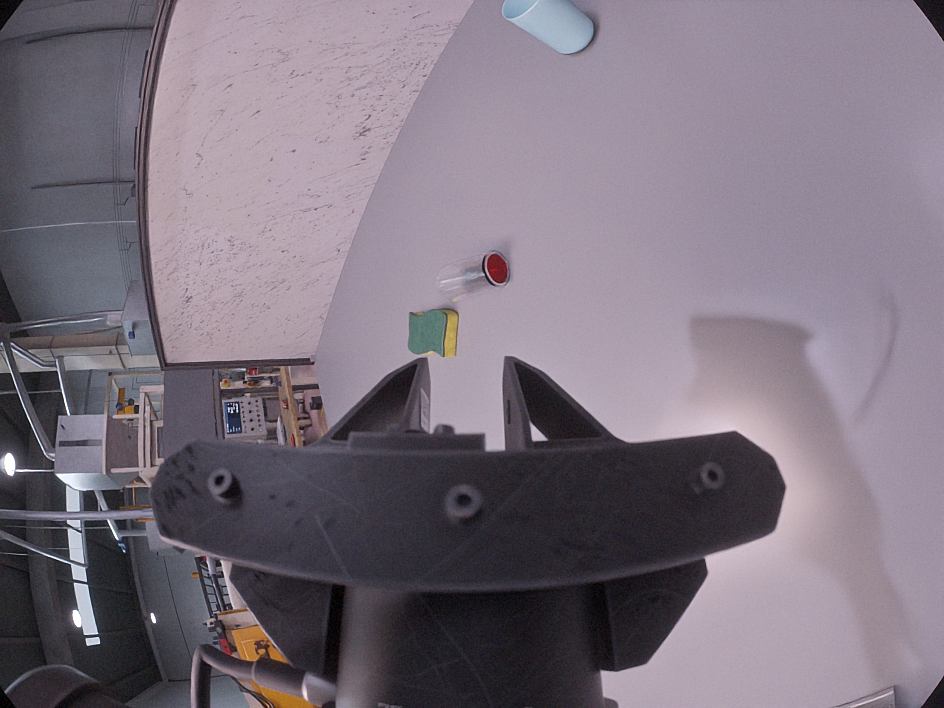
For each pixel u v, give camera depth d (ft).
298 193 2.354
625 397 1.082
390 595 0.170
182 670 27.166
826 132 0.471
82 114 8.514
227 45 1.203
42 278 13.470
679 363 0.933
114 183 13.287
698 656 0.757
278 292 3.054
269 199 2.271
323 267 3.072
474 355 1.682
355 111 2.008
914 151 0.259
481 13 1.505
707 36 0.654
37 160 7.910
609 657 0.172
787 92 0.524
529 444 0.255
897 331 0.408
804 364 0.633
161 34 0.866
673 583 0.198
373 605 0.170
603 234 1.115
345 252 3.047
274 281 2.929
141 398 9.238
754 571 0.685
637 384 1.047
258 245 2.547
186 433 4.479
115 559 27.193
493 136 1.510
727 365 0.814
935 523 0.248
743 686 0.586
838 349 0.553
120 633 19.029
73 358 11.784
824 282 0.572
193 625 33.308
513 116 1.396
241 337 3.266
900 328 0.400
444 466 0.165
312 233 2.719
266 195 2.231
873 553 0.394
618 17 0.885
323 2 1.253
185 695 20.351
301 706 4.763
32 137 6.600
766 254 0.698
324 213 2.614
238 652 5.148
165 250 2.083
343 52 1.604
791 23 0.407
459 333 1.768
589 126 1.099
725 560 0.768
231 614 5.675
